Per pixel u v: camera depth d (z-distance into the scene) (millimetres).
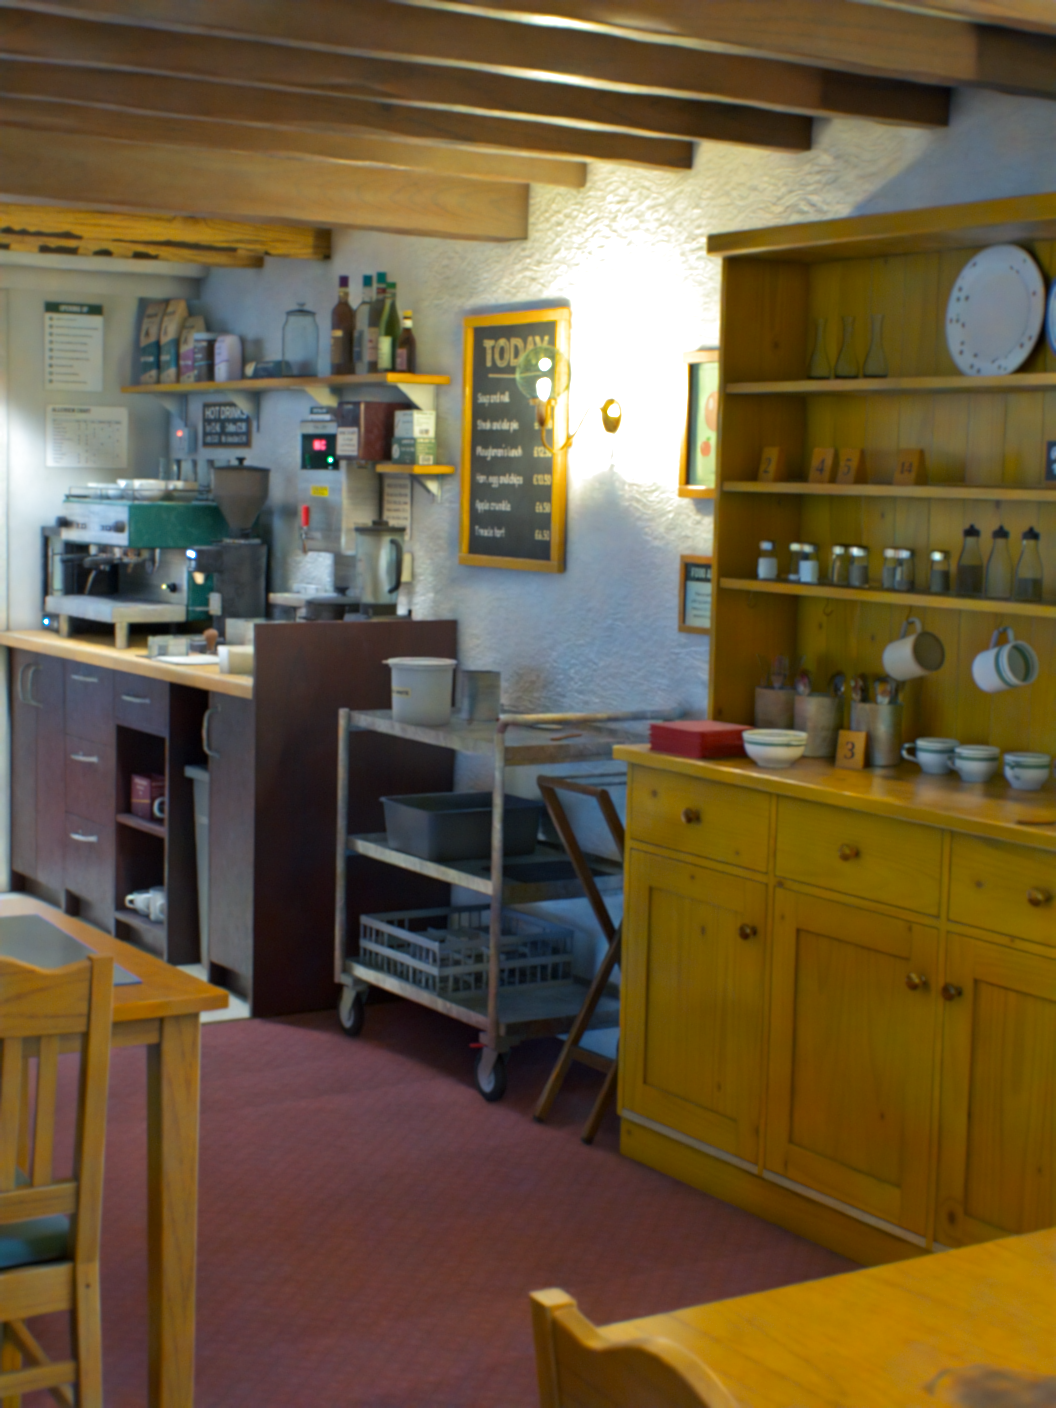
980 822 3950
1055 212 4040
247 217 5634
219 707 6342
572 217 5831
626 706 5695
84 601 7277
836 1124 4362
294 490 7199
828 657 5001
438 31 3999
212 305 7673
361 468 6541
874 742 4642
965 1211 4066
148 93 4647
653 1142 4880
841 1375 1889
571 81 4207
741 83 4359
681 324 5451
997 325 4510
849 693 4946
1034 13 3551
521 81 4613
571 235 5839
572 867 5634
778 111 4966
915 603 4436
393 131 4960
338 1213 4543
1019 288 4463
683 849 4737
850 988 4314
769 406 4991
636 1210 4606
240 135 5249
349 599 6511
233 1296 4074
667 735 4789
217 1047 5816
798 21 3880
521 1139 5080
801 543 4818
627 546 5666
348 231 6838
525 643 6085
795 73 4429
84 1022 2961
